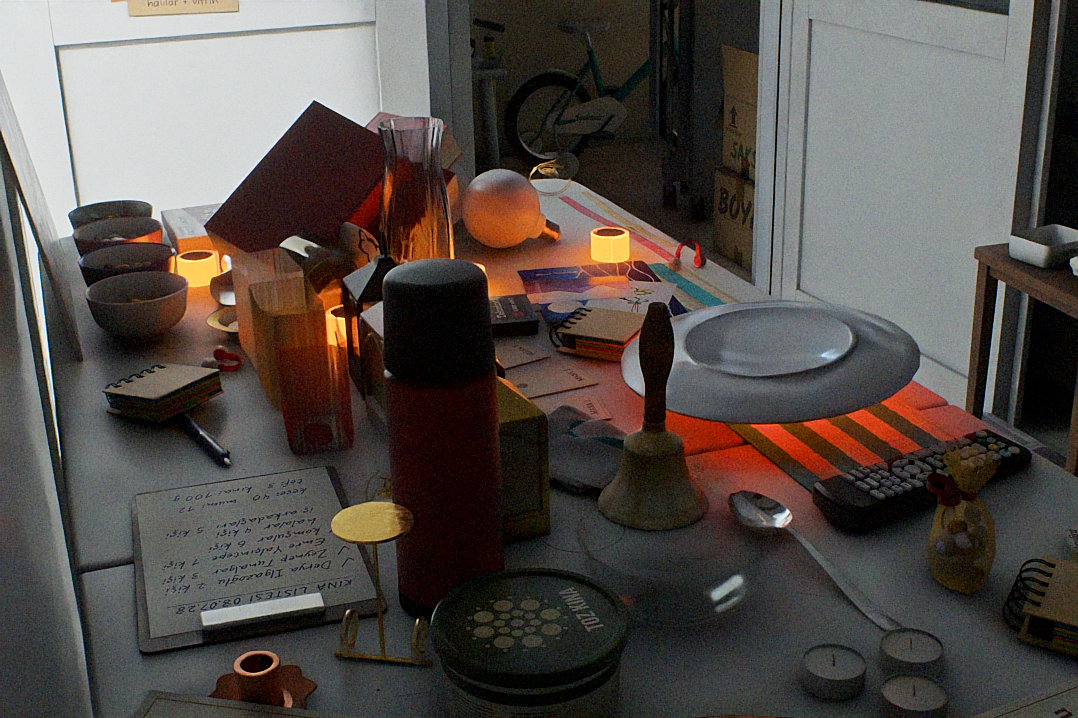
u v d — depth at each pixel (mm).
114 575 940
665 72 5422
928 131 2850
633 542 968
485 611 776
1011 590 868
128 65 2650
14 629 707
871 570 924
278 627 870
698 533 978
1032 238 2522
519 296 1425
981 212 2738
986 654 827
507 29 5126
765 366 1134
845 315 1217
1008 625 849
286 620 875
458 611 777
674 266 1528
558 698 727
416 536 850
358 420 1178
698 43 4209
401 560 869
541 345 1336
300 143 1509
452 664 734
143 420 1188
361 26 2774
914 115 2884
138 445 1139
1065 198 2807
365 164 1493
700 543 965
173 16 2633
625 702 792
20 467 1052
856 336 1165
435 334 797
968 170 2753
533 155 5059
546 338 1353
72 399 1235
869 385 1099
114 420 1189
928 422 1143
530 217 1603
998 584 902
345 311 1248
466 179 1695
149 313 1332
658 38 4274
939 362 2941
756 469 1072
